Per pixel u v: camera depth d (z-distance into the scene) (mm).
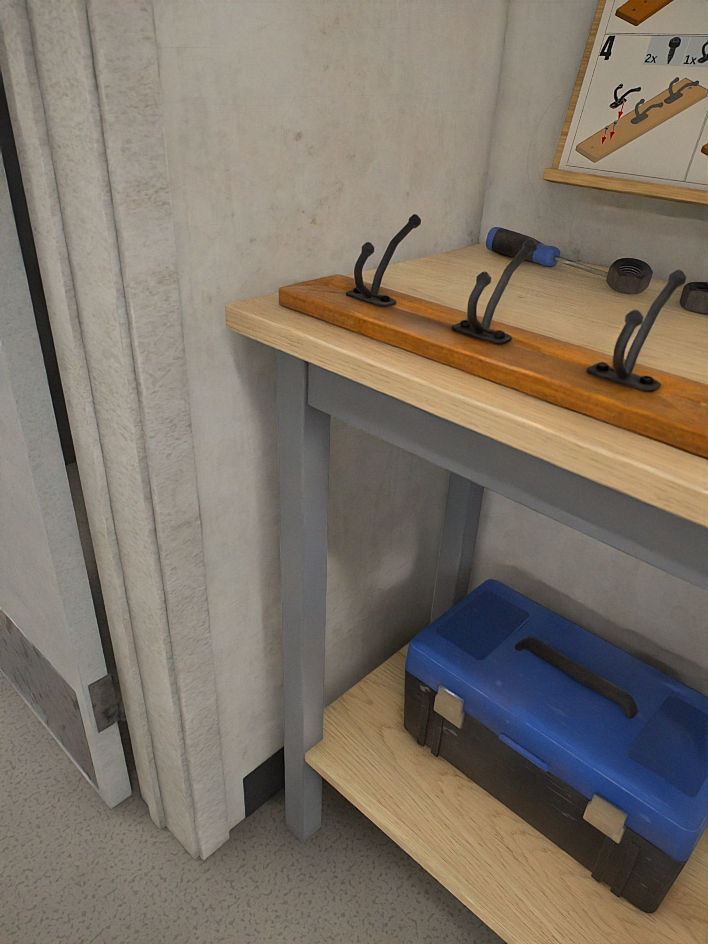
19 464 821
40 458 801
